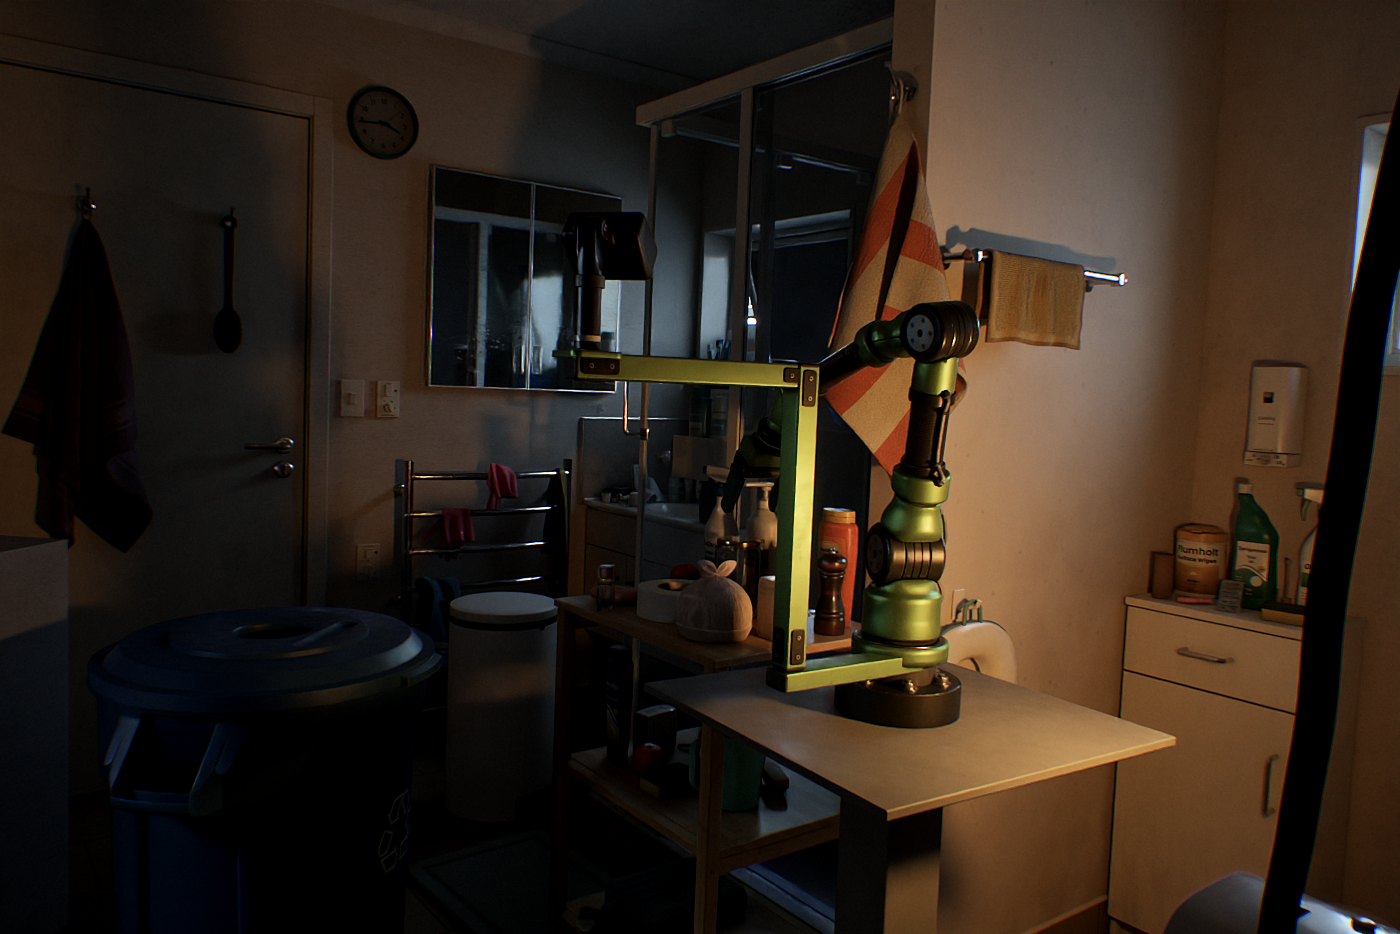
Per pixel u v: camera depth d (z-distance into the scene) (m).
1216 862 2.155
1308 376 2.269
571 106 3.671
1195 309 2.426
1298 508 2.287
